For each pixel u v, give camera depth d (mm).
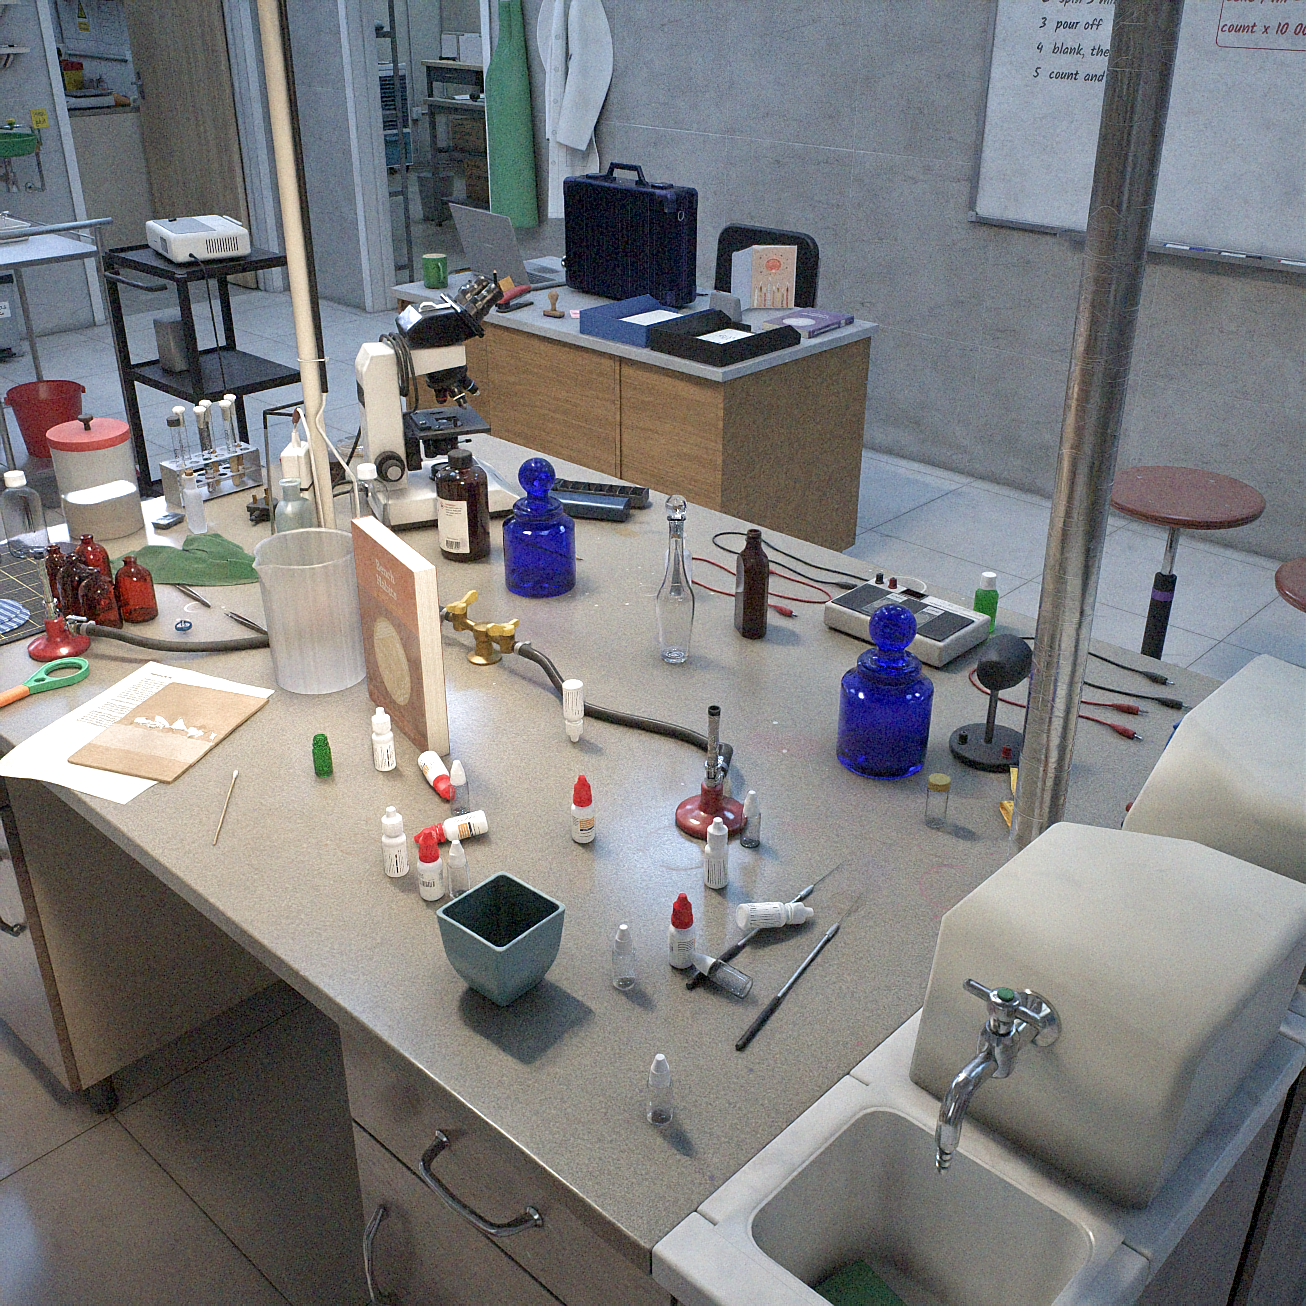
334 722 1749
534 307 4144
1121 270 1114
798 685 1843
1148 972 1058
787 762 1669
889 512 4737
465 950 1255
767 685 1842
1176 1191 1088
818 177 5088
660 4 5320
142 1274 2011
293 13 6894
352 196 7062
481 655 1893
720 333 3849
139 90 7873
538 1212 1210
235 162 7425
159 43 7558
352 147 6909
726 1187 1089
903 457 5245
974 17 4474
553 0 5632
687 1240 1045
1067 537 1226
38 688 1811
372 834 1529
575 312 4053
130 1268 2020
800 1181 1113
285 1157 2206
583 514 2364
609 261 4172
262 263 4108
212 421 5598
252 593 2095
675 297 4076
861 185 4974
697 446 3718
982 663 1620
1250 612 4037
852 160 4965
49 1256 2038
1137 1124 1035
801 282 4511
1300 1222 1598
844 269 5144
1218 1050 1034
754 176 5286
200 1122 2270
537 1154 1126
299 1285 1996
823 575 2166
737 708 1786
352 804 1582
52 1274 2011
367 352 2240
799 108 5045
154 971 2226
